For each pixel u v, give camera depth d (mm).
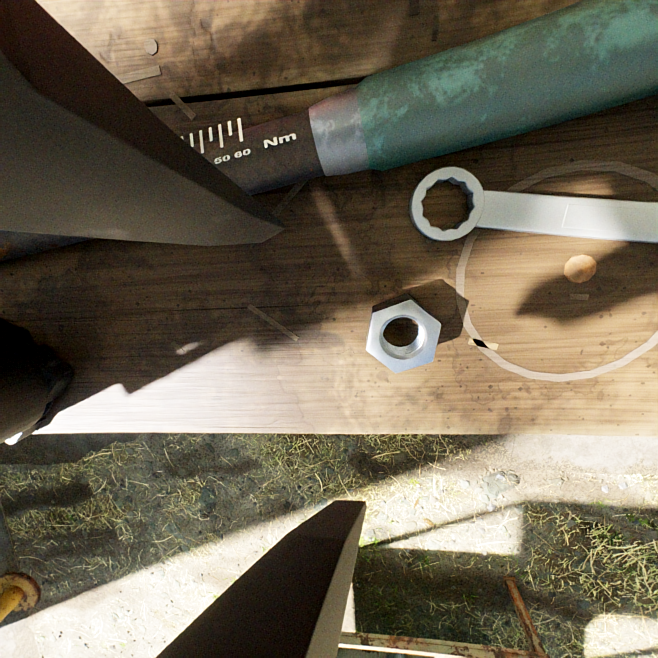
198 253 161
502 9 127
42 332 179
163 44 142
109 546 1369
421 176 143
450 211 145
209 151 125
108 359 179
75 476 1306
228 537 1299
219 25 138
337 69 137
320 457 1169
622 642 1212
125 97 53
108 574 1403
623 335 149
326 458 1167
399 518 1199
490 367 158
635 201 133
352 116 114
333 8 133
